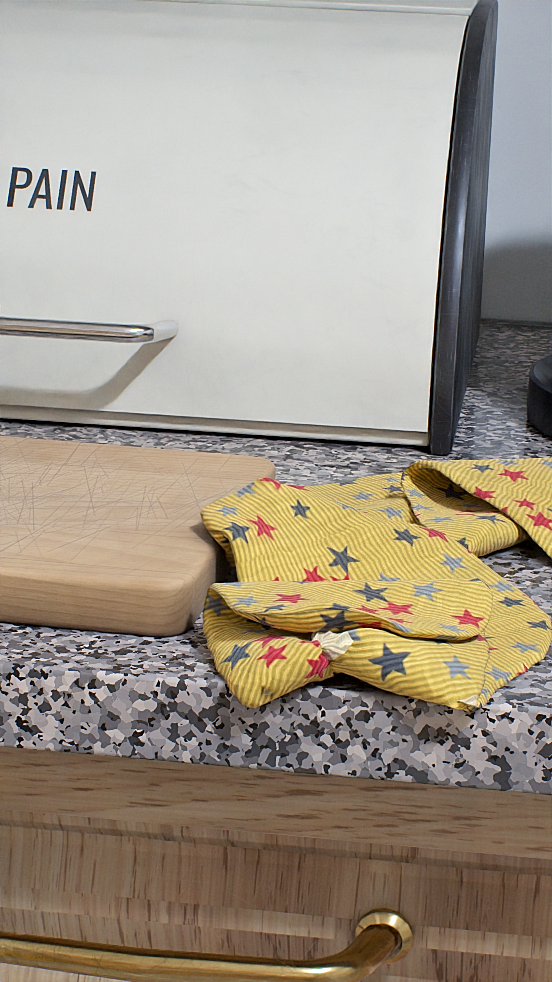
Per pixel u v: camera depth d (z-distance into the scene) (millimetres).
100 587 839
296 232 1100
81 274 1106
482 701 788
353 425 1097
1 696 814
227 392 1101
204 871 871
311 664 787
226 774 853
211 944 877
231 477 970
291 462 1073
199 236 1104
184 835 864
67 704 811
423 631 795
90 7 1208
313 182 1107
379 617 791
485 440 1123
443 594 834
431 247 1092
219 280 1099
